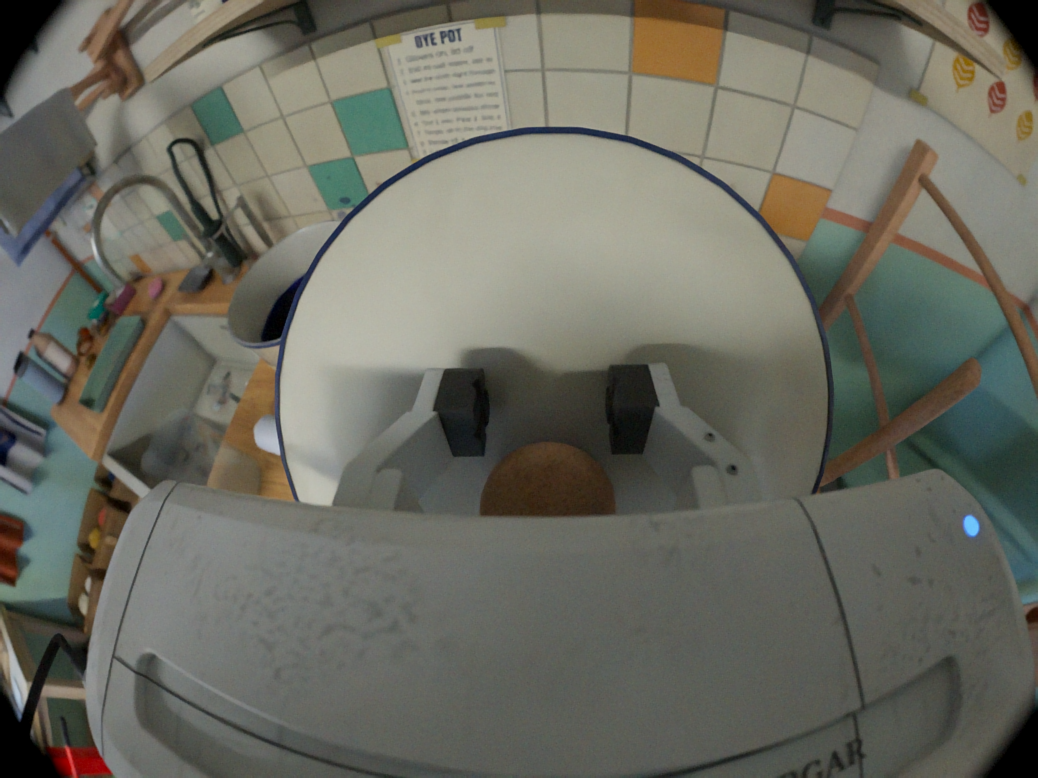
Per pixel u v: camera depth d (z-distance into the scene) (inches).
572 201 4.10
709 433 2.87
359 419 4.71
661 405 3.21
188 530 2.08
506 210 4.17
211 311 28.06
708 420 4.27
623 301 4.13
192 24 9.21
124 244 28.00
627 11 10.28
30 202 5.56
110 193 13.58
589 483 3.31
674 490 3.35
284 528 2.15
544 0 10.48
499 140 4.28
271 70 13.40
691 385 4.21
